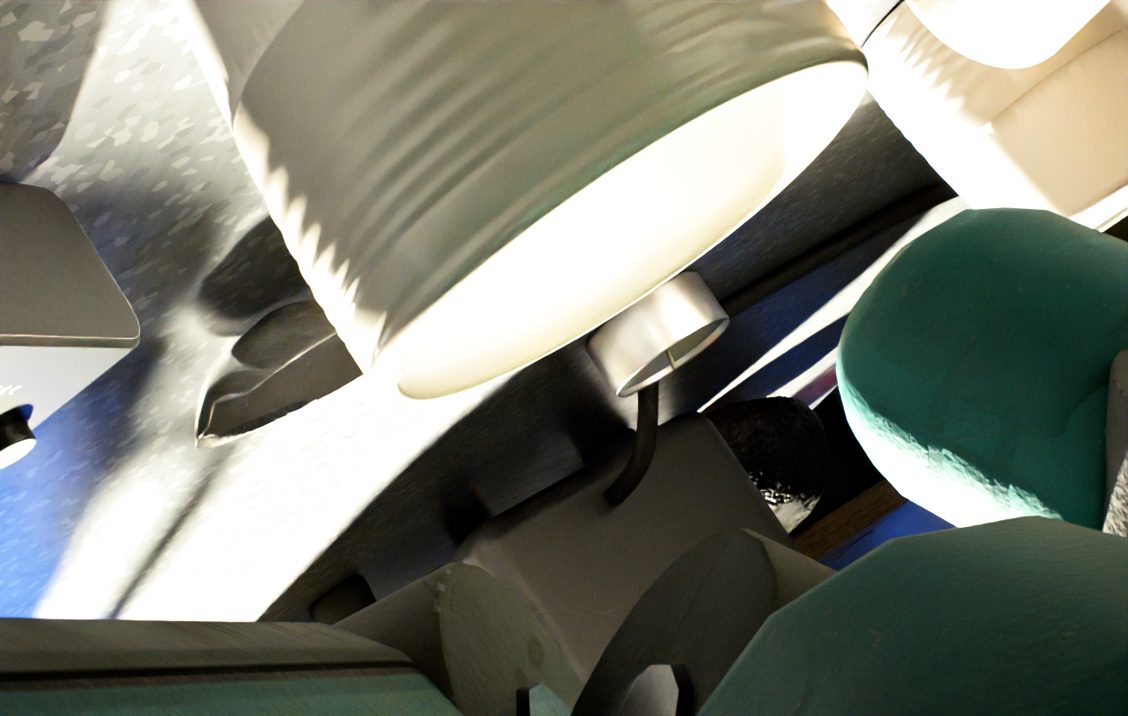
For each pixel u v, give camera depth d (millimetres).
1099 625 60
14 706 57
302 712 73
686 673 82
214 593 608
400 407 542
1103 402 152
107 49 272
